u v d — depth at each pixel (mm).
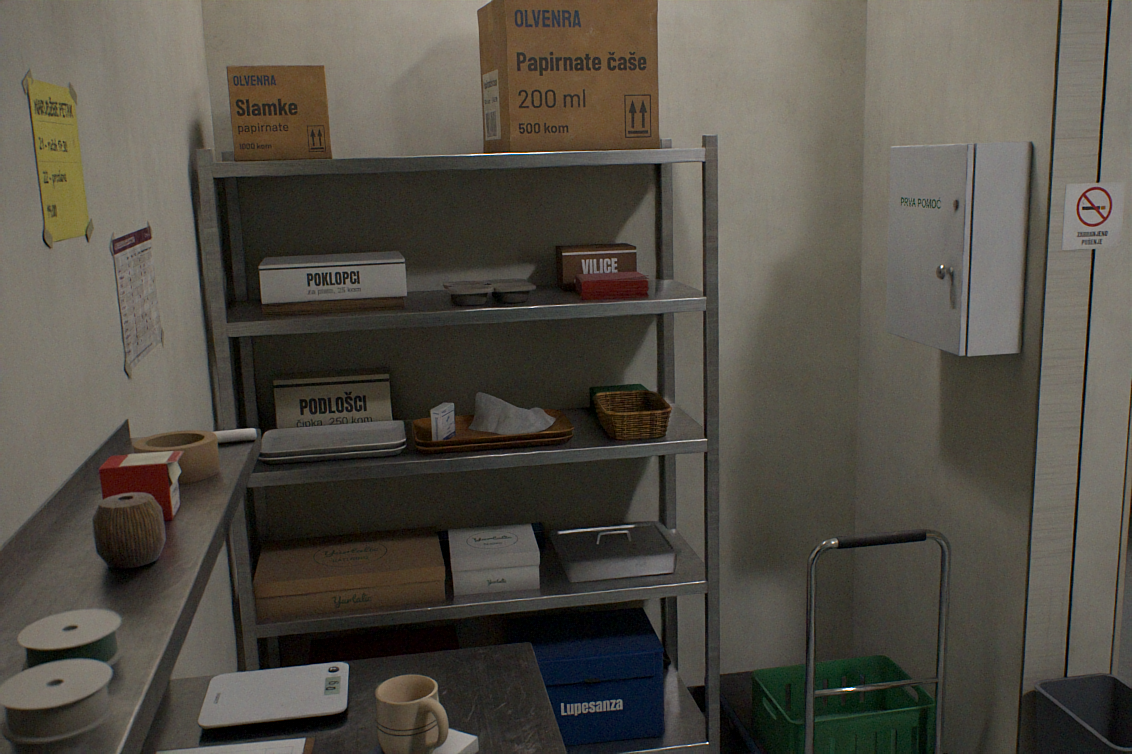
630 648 2907
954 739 2845
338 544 2914
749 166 3097
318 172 2463
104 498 1267
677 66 3007
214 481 1442
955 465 2749
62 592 1076
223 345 2498
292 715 1637
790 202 3138
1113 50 2261
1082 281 2352
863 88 3111
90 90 1617
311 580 2677
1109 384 2412
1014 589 2520
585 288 2694
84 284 1516
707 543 2807
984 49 2498
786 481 3306
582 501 3204
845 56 3084
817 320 3223
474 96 2927
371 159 2478
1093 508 2467
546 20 2529
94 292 1566
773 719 2820
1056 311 2355
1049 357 2373
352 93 2872
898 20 2893
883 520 3177
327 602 2700
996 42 2449
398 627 3180
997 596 2594
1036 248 2350
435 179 2952
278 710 1653
